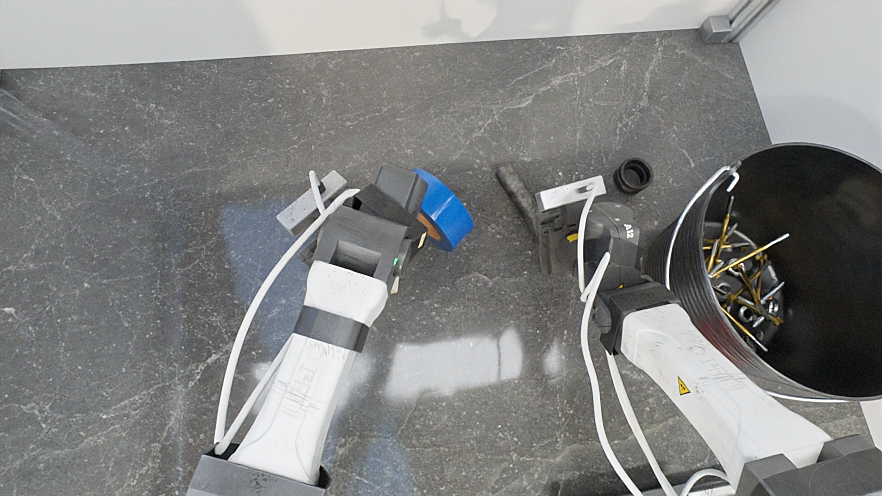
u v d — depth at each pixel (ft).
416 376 2.261
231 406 2.147
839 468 0.952
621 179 2.530
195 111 2.484
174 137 2.437
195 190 2.378
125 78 2.490
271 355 2.219
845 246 2.190
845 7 2.271
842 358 2.034
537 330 2.375
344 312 1.175
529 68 2.754
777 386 2.426
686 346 1.335
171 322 2.211
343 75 2.623
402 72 2.664
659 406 2.340
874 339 1.997
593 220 1.667
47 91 2.430
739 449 1.054
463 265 2.420
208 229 2.336
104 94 2.457
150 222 2.316
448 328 2.333
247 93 2.539
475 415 2.244
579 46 2.829
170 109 2.473
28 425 2.052
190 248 2.304
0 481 1.994
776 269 2.545
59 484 2.009
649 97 2.788
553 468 2.219
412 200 1.551
